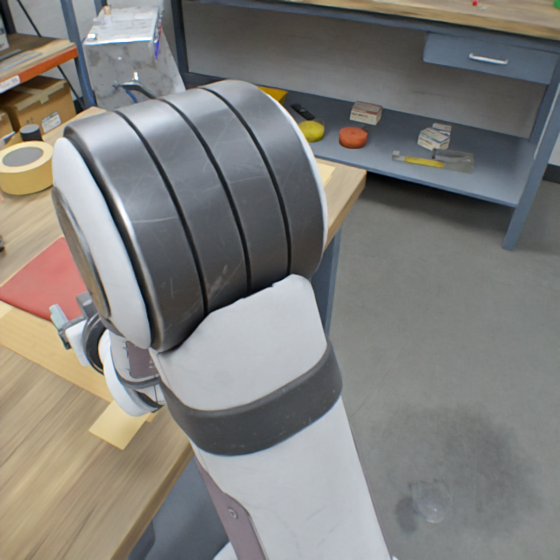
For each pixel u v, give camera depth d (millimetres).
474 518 1237
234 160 124
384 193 2372
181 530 1034
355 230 2159
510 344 1668
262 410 135
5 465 500
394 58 2445
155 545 1010
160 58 1918
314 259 145
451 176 2081
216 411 137
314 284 1090
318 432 147
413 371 1596
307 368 143
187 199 118
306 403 141
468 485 1305
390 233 2140
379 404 1506
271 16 2607
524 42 1562
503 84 2275
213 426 137
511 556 1160
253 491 144
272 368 137
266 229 128
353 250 2058
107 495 478
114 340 281
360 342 1691
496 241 2089
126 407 379
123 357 301
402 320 1763
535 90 2222
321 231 139
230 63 2902
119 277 117
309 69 2696
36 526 453
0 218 832
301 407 140
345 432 157
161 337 128
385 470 1346
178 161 120
